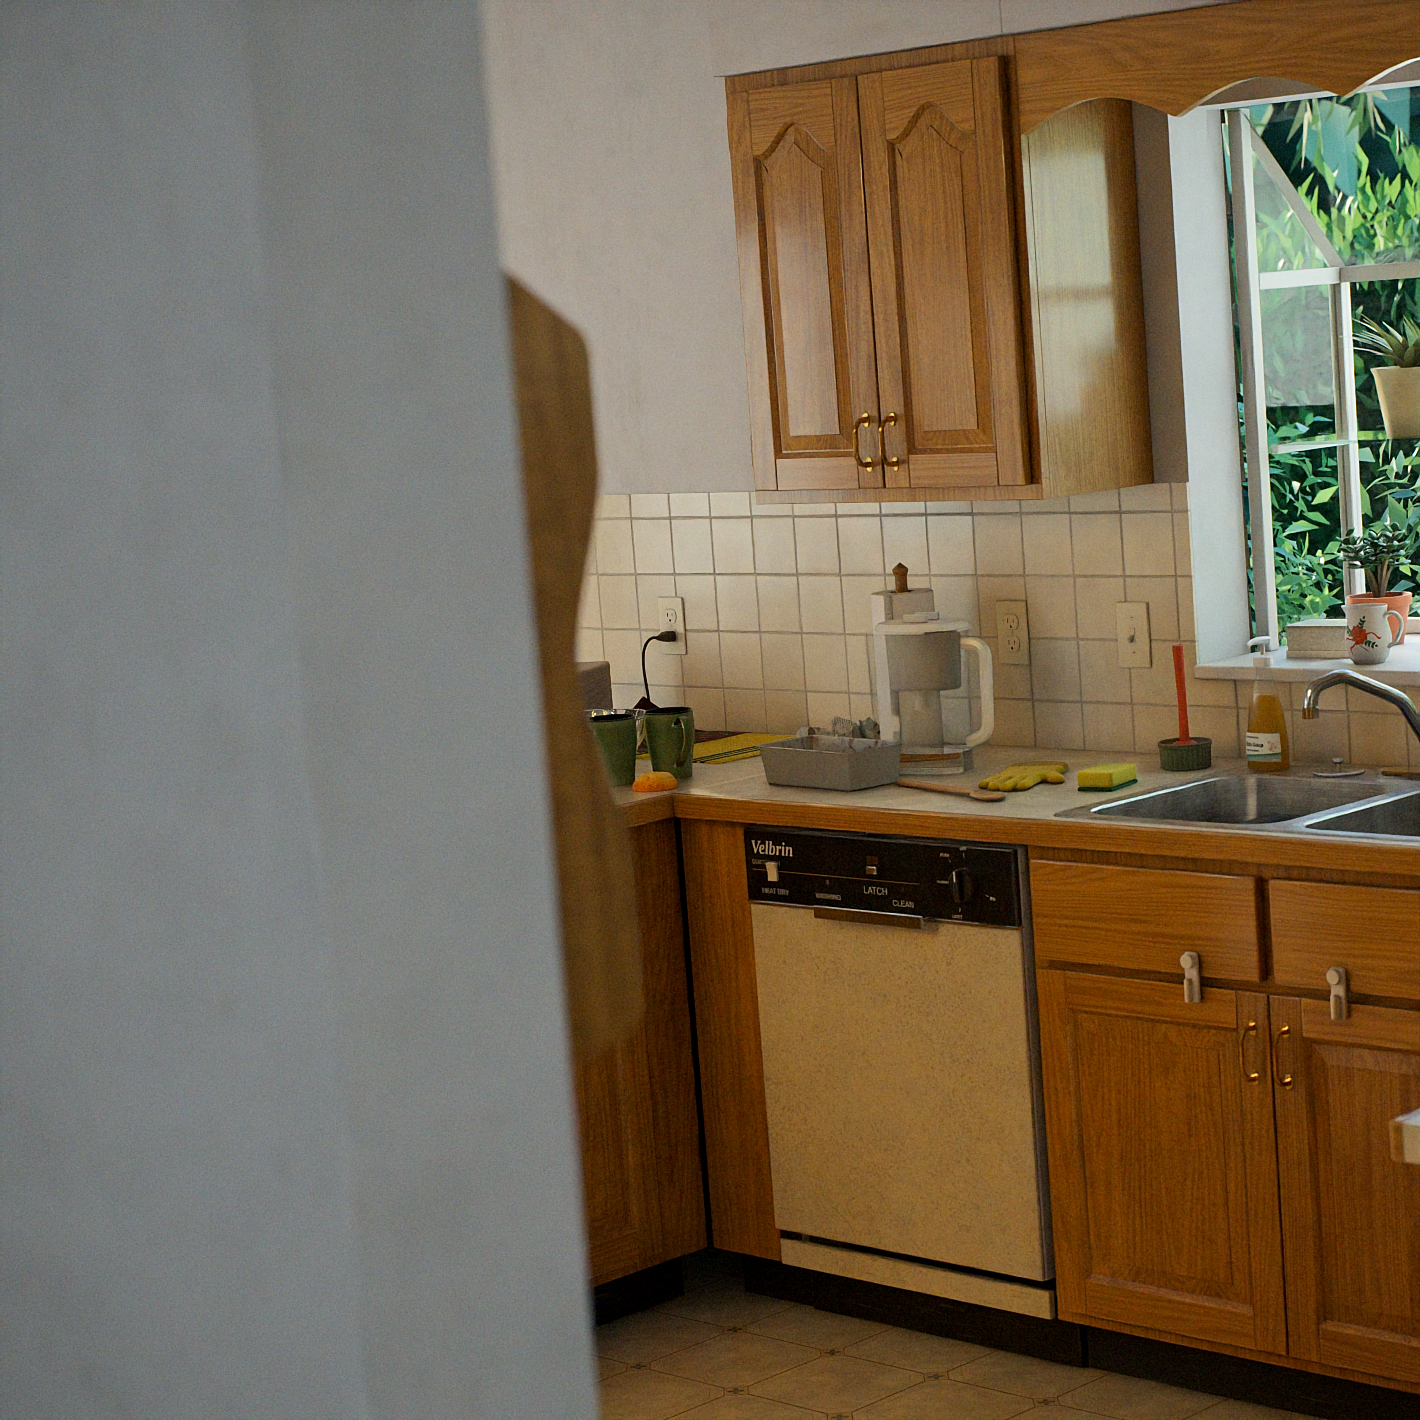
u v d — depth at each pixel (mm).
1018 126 5338
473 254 1323
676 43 6277
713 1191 5776
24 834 1423
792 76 5671
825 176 5627
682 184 6318
